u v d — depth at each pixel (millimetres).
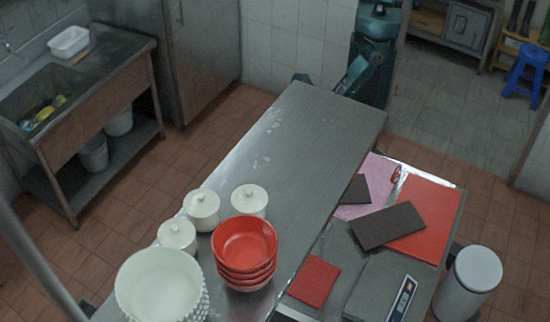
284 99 1296
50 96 2616
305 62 3182
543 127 2505
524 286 2395
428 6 4102
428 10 3940
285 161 1134
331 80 3174
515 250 2573
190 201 946
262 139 1185
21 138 2054
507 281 2426
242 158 1139
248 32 3250
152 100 3072
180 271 805
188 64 2818
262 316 858
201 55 2909
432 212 1763
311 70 3203
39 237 2590
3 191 2655
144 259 783
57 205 2592
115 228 2665
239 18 3200
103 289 2380
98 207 2768
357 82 2038
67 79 2538
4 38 2153
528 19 3468
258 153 1151
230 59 3270
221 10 2898
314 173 1109
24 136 2036
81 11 2704
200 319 760
